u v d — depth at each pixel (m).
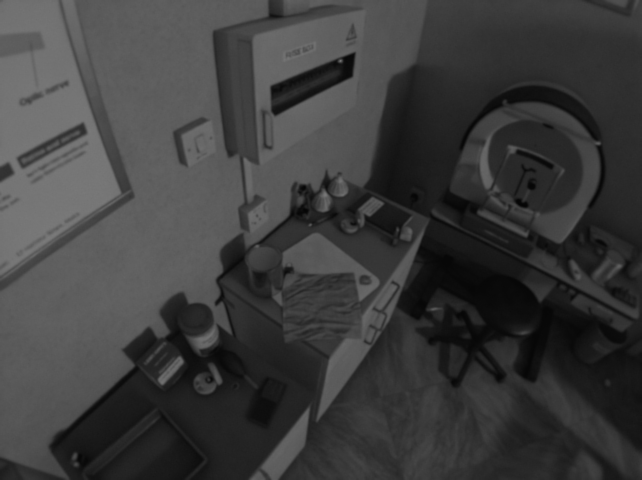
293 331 0.971
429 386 1.690
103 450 0.745
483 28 1.380
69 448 0.733
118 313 0.798
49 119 0.469
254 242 1.199
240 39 0.624
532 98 1.076
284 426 0.834
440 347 1.852
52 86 0.449
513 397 1.626
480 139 1.298
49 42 0.411
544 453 1.399
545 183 1.387
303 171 1.255
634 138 1.213
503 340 1.864
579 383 1.653
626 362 1.721
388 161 2.027
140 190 0.704
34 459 0.706
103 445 0.754
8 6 0.338
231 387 0.903
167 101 0.656
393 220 1.292
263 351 1.259
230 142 0.842
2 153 0.427
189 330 0.858
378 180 2.029
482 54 1.457
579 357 1.763
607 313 1.208
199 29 0.628
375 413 1.592
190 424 0.821
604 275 1.221
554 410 1.555
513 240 1.336
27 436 0.665
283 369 1.249
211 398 0.877
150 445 0.768
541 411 1.558
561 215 1.246
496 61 1.436
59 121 0.485
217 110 0.783
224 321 1.271
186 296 1.009
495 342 1.868
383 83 1.472
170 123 0.690
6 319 0.538
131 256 0.762
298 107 0.836
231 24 0.685
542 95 1.098
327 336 0.962
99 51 0.490
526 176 1.454
